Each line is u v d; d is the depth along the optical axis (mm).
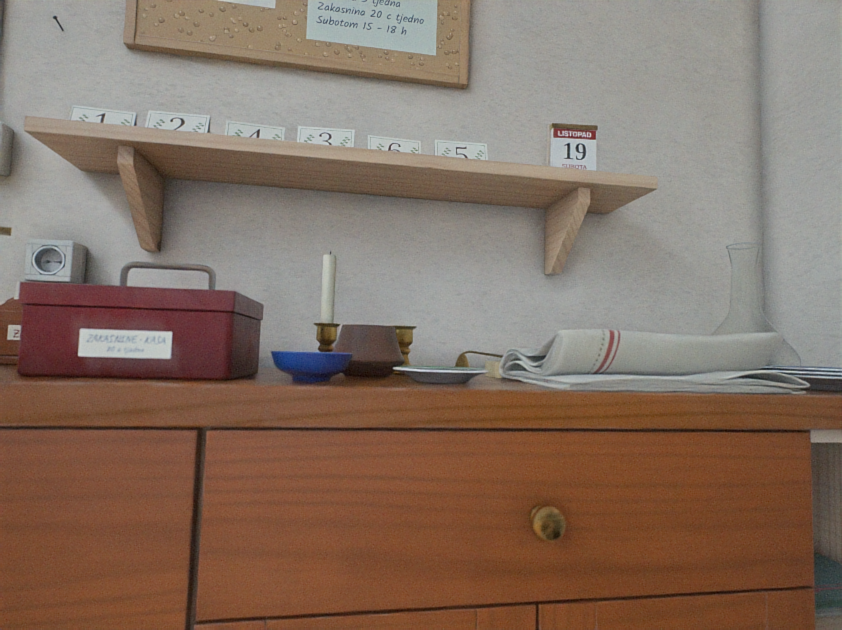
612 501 513
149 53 874
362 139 928
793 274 984
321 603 459
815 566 750
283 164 781
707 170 1047
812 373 630
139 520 438
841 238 893
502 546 490
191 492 446
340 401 469
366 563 468
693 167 1042
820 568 744
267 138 806
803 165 973
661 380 537
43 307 490
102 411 435
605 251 996
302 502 461
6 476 423
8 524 421
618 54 1029
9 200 822
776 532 542
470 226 952
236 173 828
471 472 490
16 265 817
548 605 495
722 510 533
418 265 930
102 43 862
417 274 929
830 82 926
